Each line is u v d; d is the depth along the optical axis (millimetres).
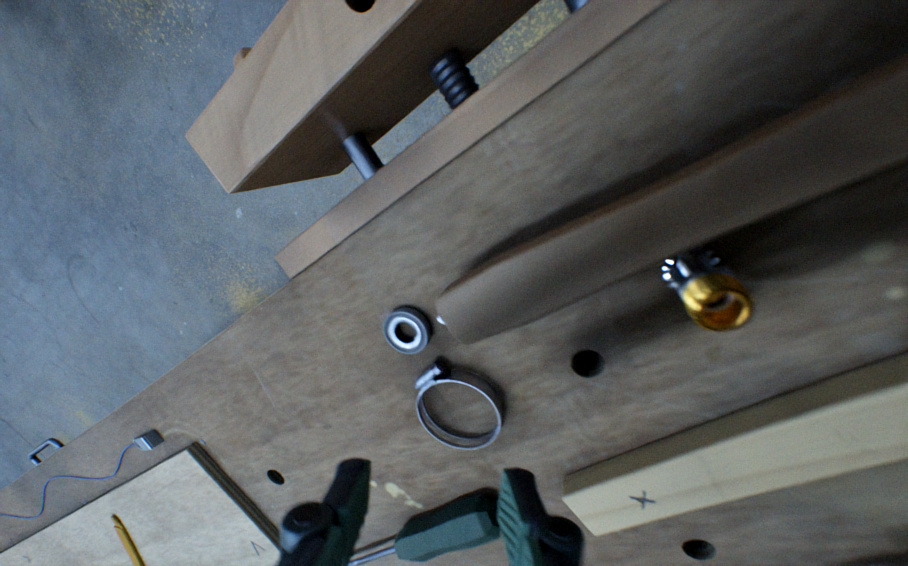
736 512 239
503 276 181
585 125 180
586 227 162
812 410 184
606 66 169
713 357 205
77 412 2095
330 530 119
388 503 336
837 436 183
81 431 2168
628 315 209
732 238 181
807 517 226
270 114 224
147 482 425
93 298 1658
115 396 1925
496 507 285
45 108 1312
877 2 140
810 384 196
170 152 1238
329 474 344
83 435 449
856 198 162
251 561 430
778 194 138
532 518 132
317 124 238
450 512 295
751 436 196
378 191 223
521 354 239
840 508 218
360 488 144
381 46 198
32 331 1894
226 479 393
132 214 1395
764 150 134
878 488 208
